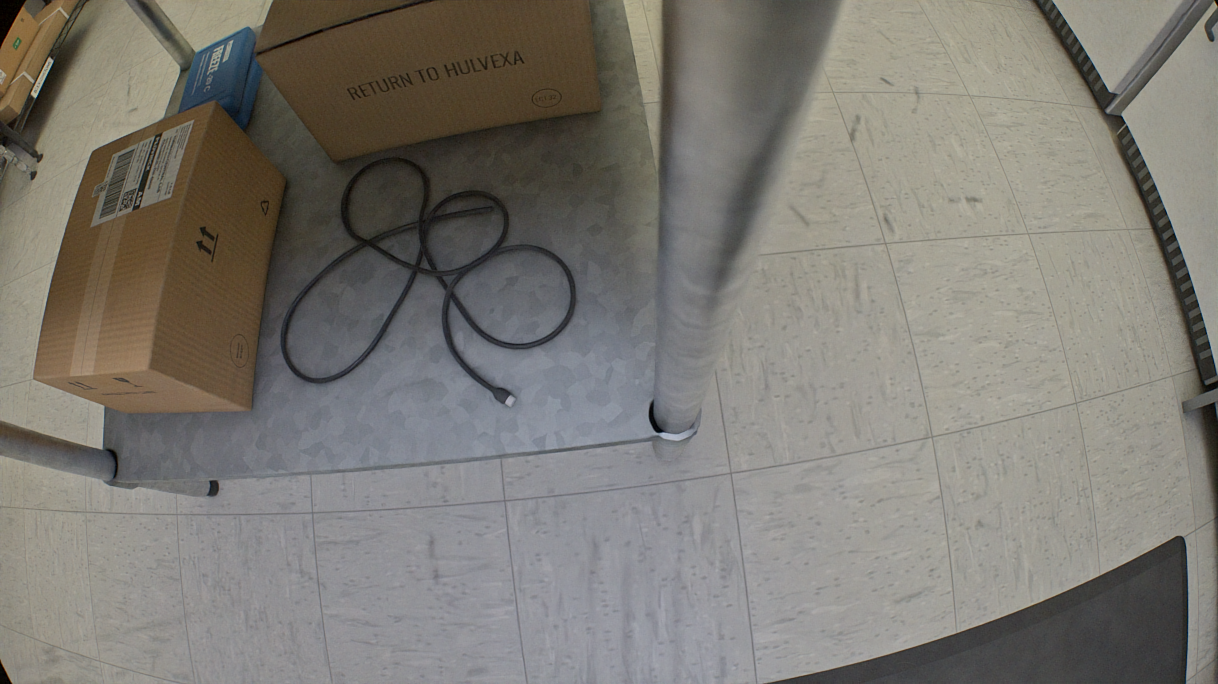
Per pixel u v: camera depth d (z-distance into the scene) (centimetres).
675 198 17.9
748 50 10.9
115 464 57.8
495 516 79.6
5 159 95.7
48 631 73.7
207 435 58.6
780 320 85.3
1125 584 68.8
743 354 84.2
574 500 79.8
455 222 64.0
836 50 99.6
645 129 66.2
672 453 70.5
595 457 81.3
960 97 96.1
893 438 79.7
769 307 85.9
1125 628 66.5
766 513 78.0
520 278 61.7
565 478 80.6
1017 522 74.8
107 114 111.3
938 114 95.0
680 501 79.1
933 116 94.8
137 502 81.6
